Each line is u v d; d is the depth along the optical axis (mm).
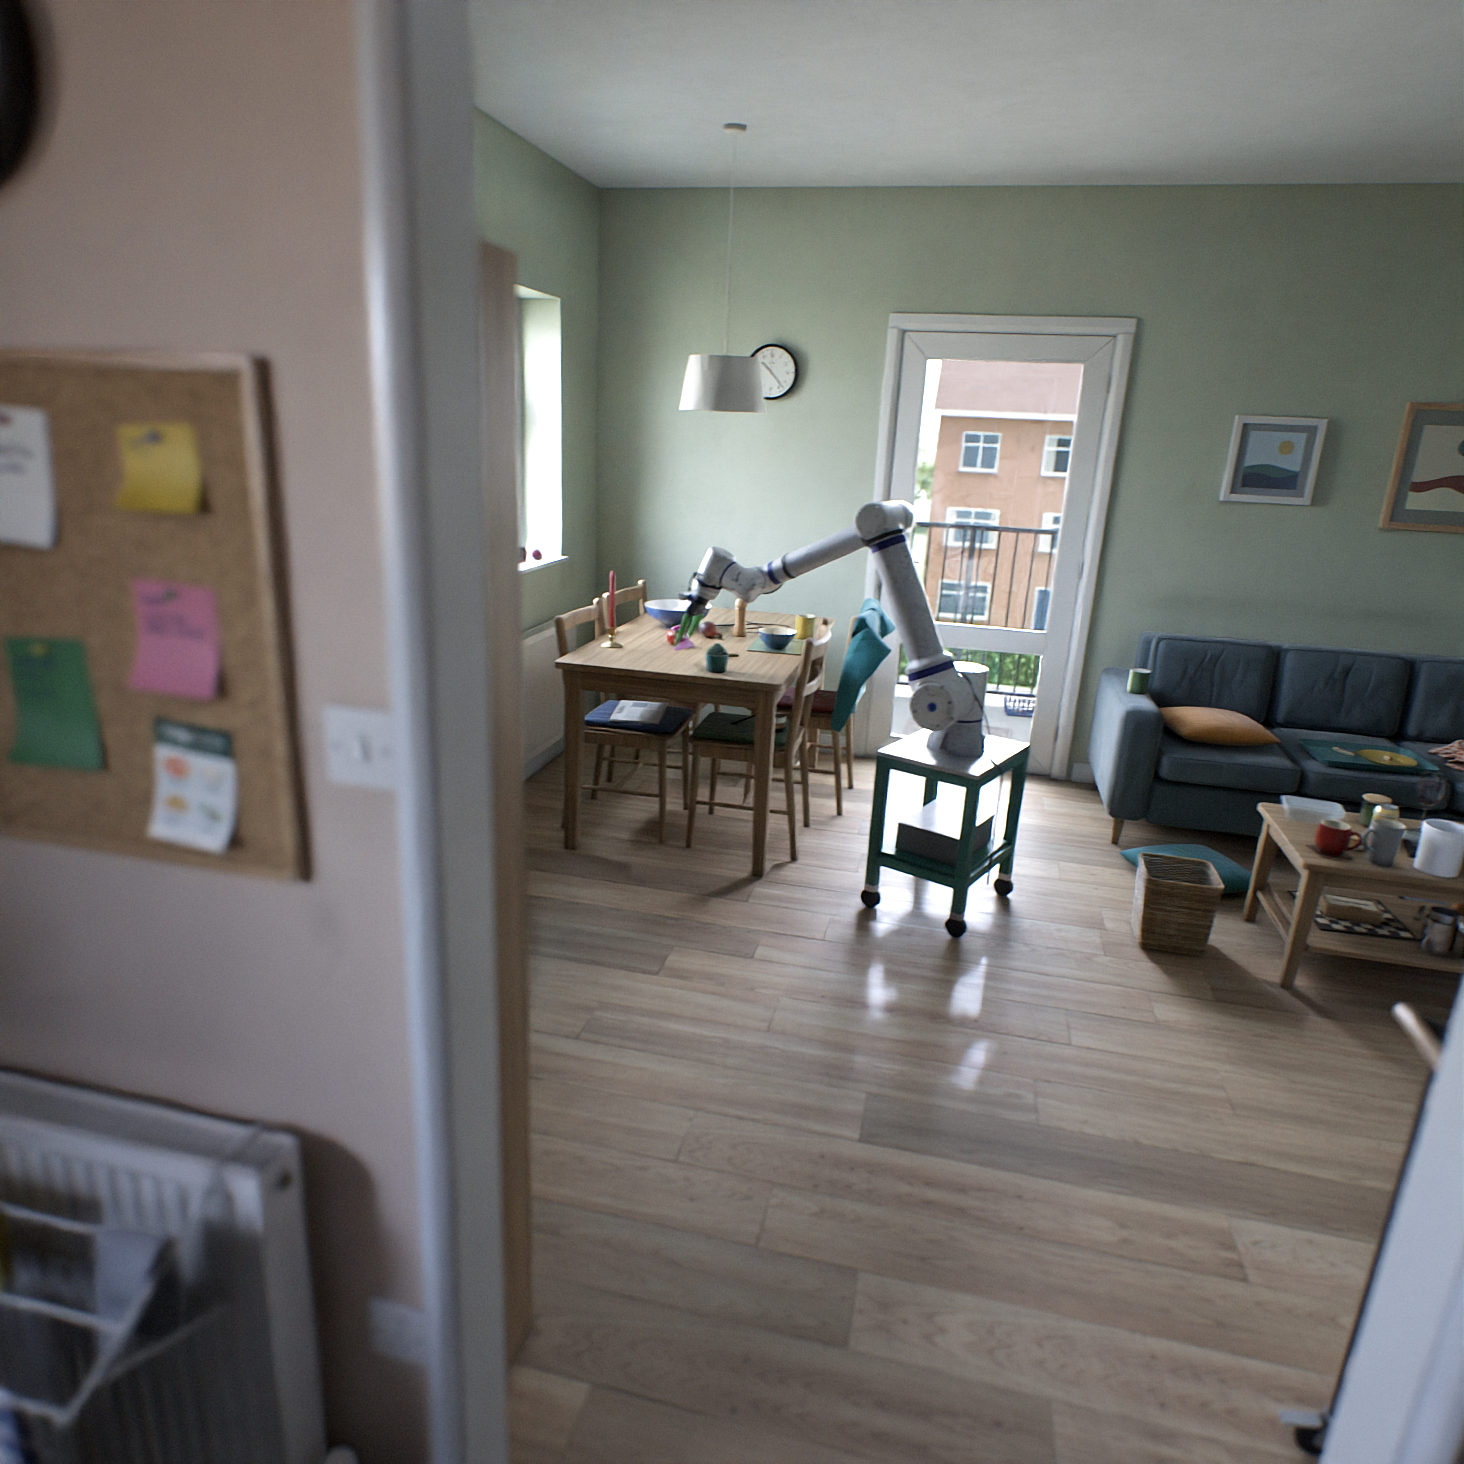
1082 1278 2020
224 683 1087
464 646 1093
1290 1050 2824
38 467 1066
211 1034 1252
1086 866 3989
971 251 4456
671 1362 1798
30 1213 1148
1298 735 4289
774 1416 1708
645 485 5098
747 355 4805
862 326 4648
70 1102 1265
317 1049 1217
